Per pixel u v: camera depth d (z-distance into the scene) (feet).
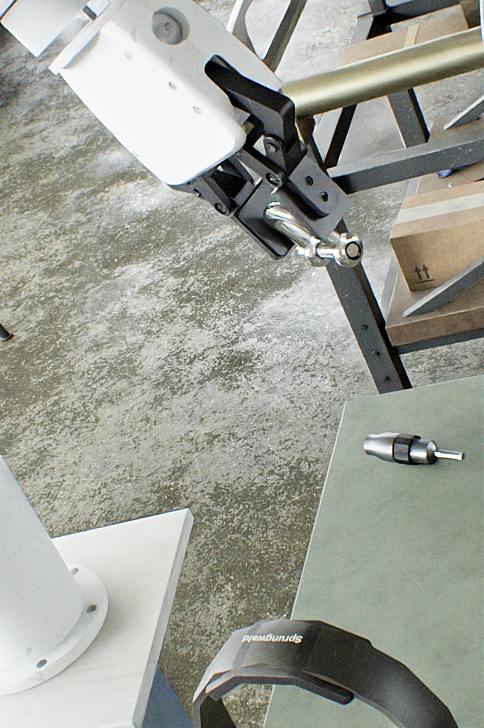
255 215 2.807
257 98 2.527
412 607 3.173
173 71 2.519
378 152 13.171
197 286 12.390
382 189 12.526
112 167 15.459
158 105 2.592
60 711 3.286
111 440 10.862
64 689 3.343
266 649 2.252
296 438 9.928
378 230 11.939
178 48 2.523
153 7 2.523
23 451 11.242
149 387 11.292
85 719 3.230
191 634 8.667
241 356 11.129
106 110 2.707
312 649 2.240
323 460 9.595
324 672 2.204
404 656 3.060
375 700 2.198
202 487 9.887
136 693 3.235
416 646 3.070
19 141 17.355
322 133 8.735
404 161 8.011
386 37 9.560
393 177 8.084
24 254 14.449
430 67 7.481
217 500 9.693
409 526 3.401
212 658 8.418
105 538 3.778
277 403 10.385
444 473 3.513
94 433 11.044
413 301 8.764
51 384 11.967
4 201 15.891
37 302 13.395
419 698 2.246
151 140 2.699
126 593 3.550
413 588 3.221
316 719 3.010
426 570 3.253
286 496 9.428
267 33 17.049
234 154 2.641
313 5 17.228
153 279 12.837
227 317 11.728
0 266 14.437
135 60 2.535
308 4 17.330
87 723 3.217
